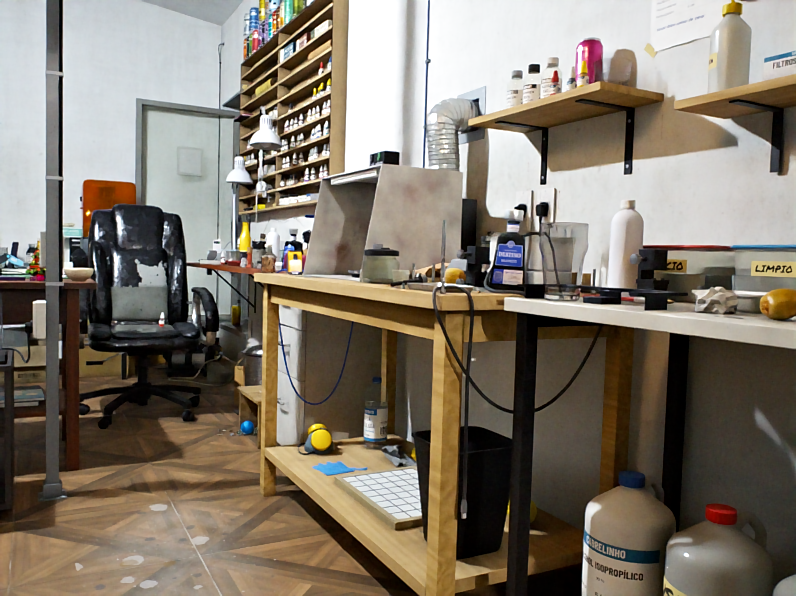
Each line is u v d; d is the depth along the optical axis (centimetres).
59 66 233.4
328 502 192.7
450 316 137.9
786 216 134.3
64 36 486.0
